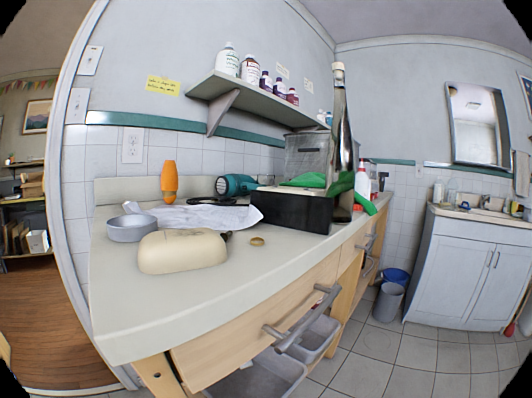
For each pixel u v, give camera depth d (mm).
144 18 388
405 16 765
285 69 1011
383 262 1481
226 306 136
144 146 527
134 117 476
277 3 878
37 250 910
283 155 1077
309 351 598
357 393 499
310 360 548
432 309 777
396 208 1398
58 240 316
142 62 451
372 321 1038
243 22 722
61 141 306
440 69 908
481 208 774
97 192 414
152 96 513
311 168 763
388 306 986
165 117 556
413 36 956
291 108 763
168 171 482
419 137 1199
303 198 309
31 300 500
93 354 499
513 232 382
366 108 1493
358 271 701
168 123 569
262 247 240
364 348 806
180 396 127
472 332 498
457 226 711
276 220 343
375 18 949
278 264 193
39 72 746
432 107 1065
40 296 619
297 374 483
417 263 1154
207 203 528
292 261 204
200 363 131
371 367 646
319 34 1324
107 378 400
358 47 1401
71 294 329
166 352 178
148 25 412
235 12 670
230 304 139
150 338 87
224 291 140
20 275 611
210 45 628
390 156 1403
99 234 218
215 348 144
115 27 324
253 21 767
